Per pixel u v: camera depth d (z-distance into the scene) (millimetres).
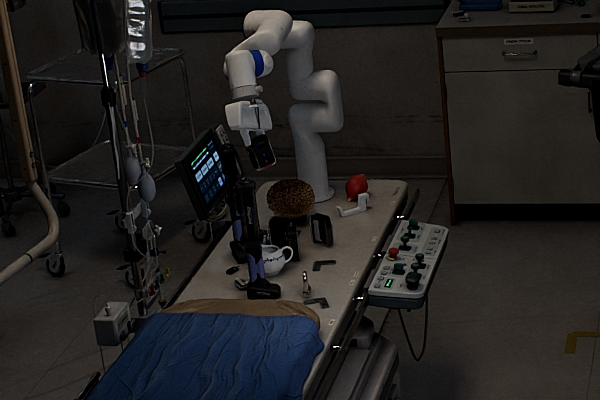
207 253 4501
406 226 4444
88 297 6178
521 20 6108
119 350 5687
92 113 7386
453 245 6278
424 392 5134
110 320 3879
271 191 4561
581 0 6209
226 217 4721
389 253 4223
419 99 6924
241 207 3994
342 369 4116
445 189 6885
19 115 4256
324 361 3789
